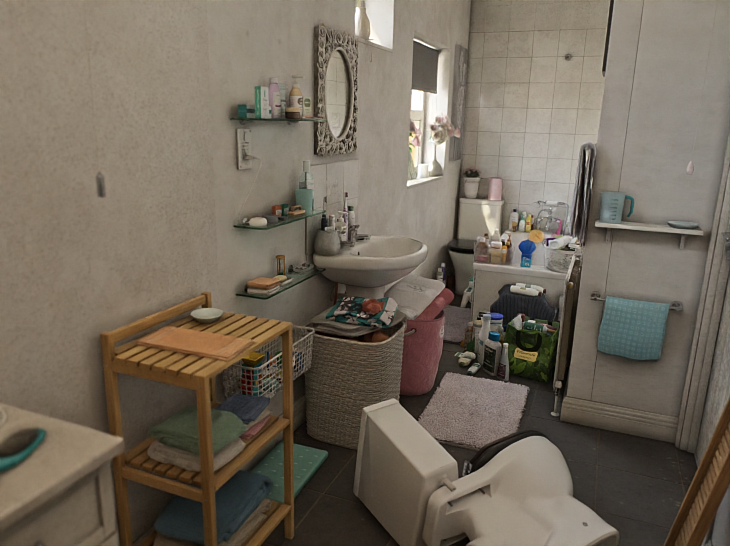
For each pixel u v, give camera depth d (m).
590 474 2.481
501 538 1.798
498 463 1.977
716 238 2.447
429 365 3.125
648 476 2.477
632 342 2.643
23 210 1.359
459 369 3.504
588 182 2.652
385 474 2.036
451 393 3.149
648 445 2.718
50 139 1.402
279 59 2.297
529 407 3.055
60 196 1.447
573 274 3.030
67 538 1.032
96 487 1.081
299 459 2.481
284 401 1.925
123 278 1.672
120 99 1.585
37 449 1.042
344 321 2.542
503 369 3.342
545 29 4.795
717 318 2.498
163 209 1.791
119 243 1.643
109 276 1.623
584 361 2.831
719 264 2.460
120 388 1.712
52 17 1.369
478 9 4.956
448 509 1.886
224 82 1.994
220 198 2.050
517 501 1.924
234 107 2.063
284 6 2.285
